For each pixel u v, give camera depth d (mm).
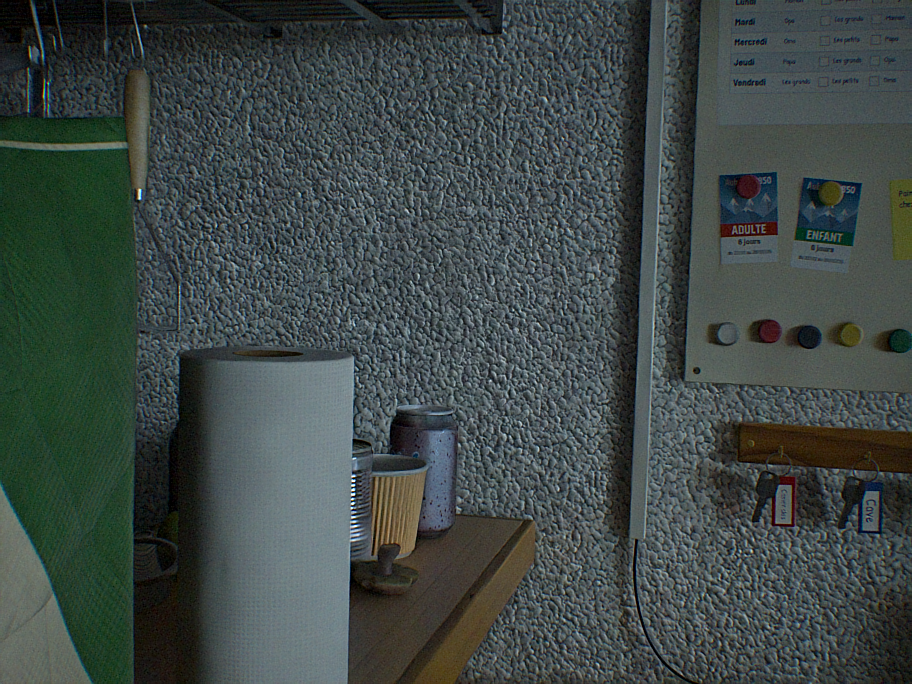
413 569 948
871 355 1102
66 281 445
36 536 425
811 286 1110
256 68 1232
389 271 1214
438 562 1019
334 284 1229
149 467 1295
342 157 1217
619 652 1187
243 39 1233
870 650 1130
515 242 1182
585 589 1191
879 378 1101
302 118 1224
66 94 1285
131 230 502
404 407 1129
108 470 486
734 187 1119
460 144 1187
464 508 1214
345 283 1226
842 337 1100
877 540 1121
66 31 1280
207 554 658
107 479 486
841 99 1091
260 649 657
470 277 1195
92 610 484
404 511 1017
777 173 1109
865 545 1124
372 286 1220
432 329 1208
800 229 1108
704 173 1125
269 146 1235
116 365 485
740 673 1160
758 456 1130
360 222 1218
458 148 1188
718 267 1128
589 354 1172
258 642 656
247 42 1232
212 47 1242
